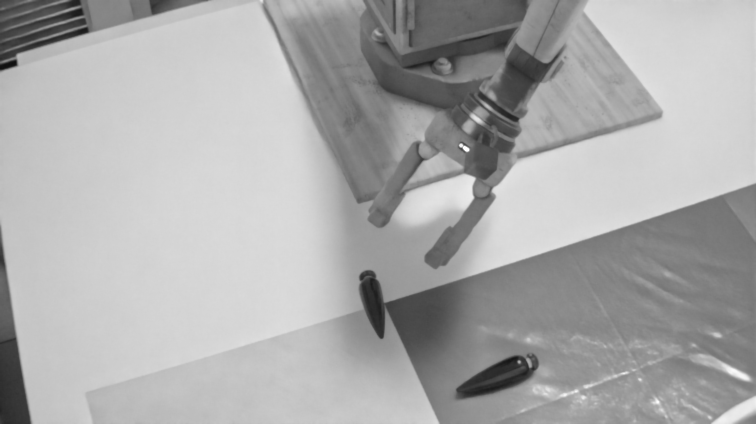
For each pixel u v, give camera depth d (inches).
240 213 44.28
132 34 52.62
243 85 49.67
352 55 50.10
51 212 44.58
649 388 38.03
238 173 45.83
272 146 46.88
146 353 39.64
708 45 51.18
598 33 50.97
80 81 50.32
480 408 37.74
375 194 44.28
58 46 52.44
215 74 50.27
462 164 38.14
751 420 33.59
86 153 46.94
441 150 38.29
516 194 44.65
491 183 37.95
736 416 33.43
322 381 38.67
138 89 49.74
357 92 48.33
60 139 47.62
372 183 44.52
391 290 41.44
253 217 44.12
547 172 45.47
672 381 38.19
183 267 42.41
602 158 45.97
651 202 44.19
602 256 42.26
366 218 43.94
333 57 50.03
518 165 45.78
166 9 108.74
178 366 39.19
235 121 48.02
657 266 41.84
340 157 45.58
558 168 45.61
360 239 43.20
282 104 48.70
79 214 44.46
